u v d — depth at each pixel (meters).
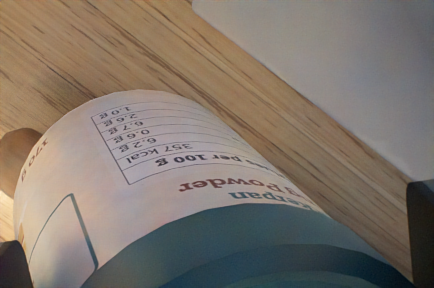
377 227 0.252
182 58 0.234
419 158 0.210
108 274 0.100
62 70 0.251
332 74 0.202
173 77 0.239
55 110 0.263
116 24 0.234
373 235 0.254
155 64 0.238
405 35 0.188
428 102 0.198
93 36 0.239
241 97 0.236
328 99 0.207
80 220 0.121
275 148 0.244
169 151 0.129
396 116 0.204
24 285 0.119
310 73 0.204
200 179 0.116
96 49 0.242
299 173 0.248
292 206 0.107
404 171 0.214
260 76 0.229
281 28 0.198
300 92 0.209
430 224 0.101
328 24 0.193
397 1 0.184
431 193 0.102
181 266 0.092
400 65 0.194
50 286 0.117
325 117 0.231
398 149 0.210
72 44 0.243
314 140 0.238
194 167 0.121
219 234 0.097
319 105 0.209
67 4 0.234
